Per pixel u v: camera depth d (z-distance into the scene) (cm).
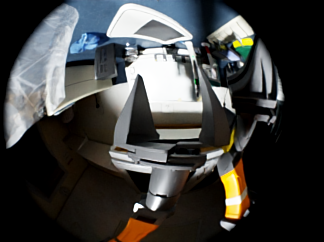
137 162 8.0
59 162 55.7
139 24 6.5
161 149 6.3
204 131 8.0
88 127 78.8
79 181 82.9
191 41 13.1
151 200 7.2
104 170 126.3
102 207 44.5
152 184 8.3
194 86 32.9
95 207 37.9
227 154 8.0
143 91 10.2
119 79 48.8
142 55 28.2
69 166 79.0
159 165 6.1
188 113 50.2
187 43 15.2
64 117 52.9
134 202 69.2
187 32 7.2
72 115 64.2
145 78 36.5
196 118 50.0
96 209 34.1
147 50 26.5
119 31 8.2
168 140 41.0
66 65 13.0
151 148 6.7
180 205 48.8
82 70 22.1
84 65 22.3
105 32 8.1
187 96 36.9
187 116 51.2
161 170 8.0
